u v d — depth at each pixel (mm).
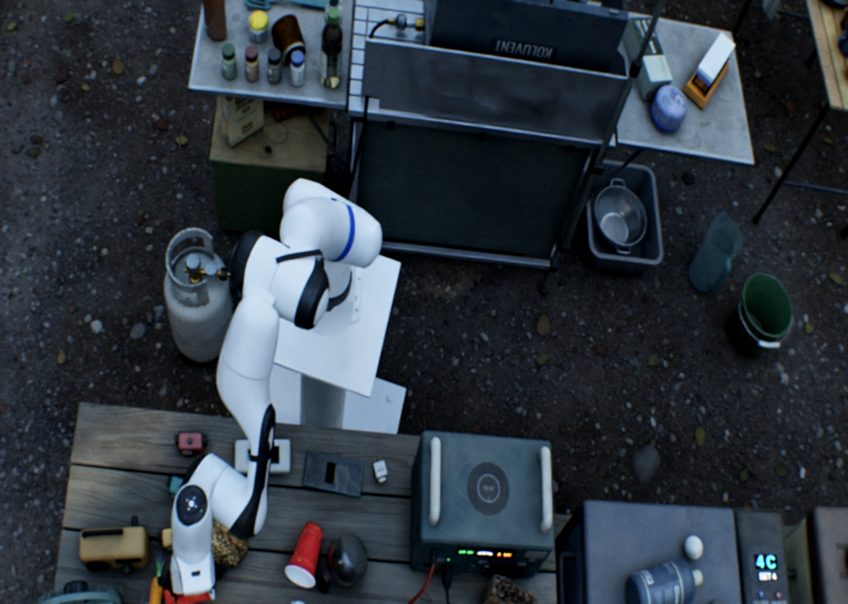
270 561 2157
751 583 2278
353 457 2288
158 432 2237
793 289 3683
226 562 2118
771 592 2276
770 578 2289
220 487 1842
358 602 2151
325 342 2364
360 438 2310
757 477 3329
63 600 1783
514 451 2113
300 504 2222
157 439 2230
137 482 2181
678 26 3040
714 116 2906
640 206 3596
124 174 3434
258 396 1770
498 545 2026
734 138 2883
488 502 2056
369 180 3034
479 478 2075
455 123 2734
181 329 2969
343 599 2148
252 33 2718
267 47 2746
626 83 2558
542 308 3473
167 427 2245
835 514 2411
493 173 2990
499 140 2860
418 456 2134
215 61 2700
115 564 2056
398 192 3082
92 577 2076
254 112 3018
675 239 3688
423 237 3285
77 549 2095
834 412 3485
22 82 3530
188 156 3505
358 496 2242
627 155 3817
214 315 2935
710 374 3467
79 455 2183
